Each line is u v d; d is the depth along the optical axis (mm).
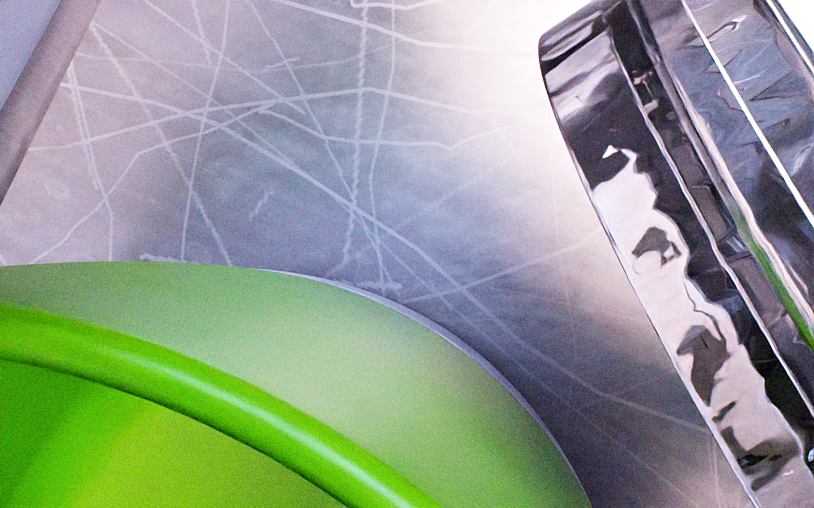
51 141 183
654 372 177
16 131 75
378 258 180
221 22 178
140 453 178
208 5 178
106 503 179
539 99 175
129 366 94
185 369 94
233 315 109
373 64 177
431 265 179
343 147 178
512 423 132
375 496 93
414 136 177
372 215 179
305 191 180
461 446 109
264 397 93
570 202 176
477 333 179
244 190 181
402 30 176
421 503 93
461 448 108
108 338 94
